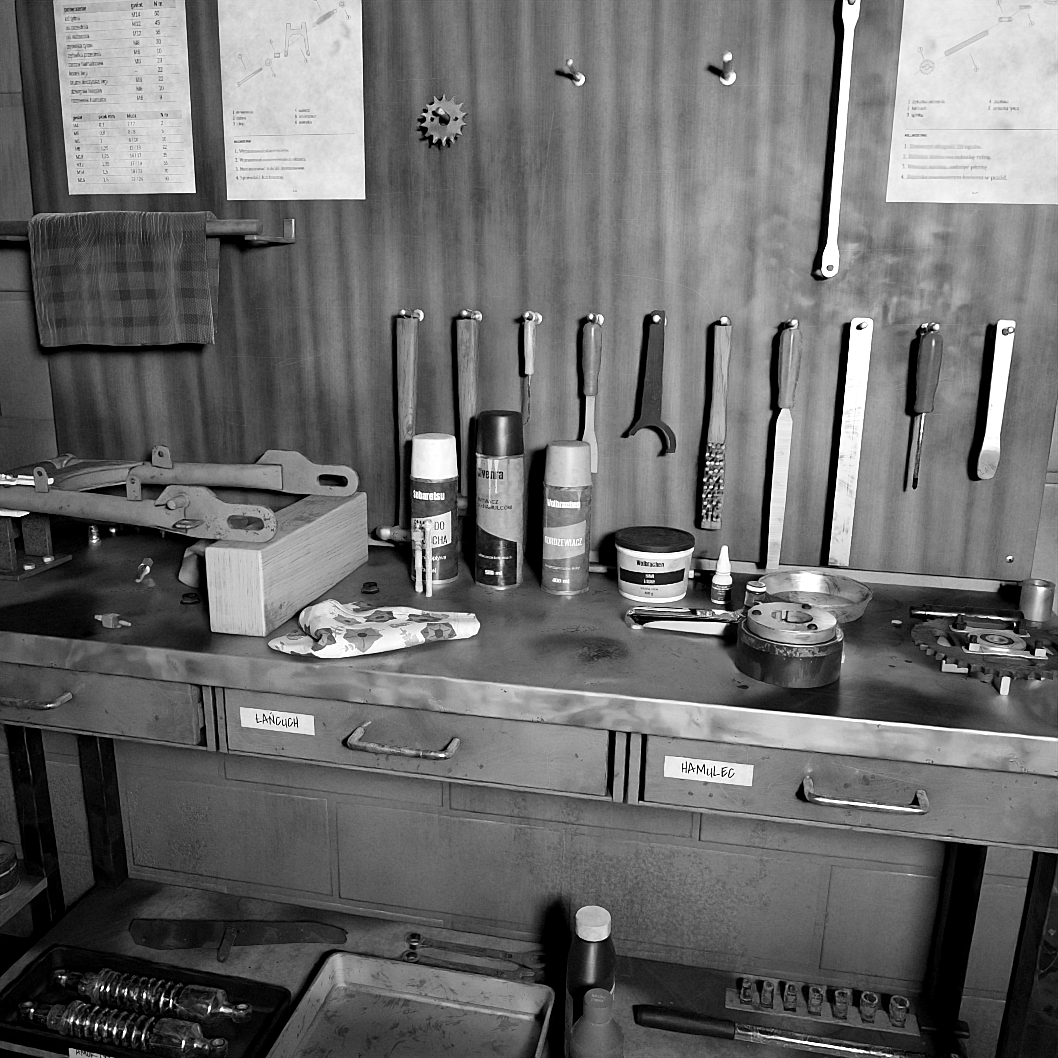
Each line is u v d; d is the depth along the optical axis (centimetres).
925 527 129.0
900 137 117.9
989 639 101.0
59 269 131.2
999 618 115.1
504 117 127.0
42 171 142.3
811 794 94.4
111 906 163.5
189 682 106.0
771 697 96.0
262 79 132.2
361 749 103.0
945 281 121.0
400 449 136.2
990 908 142.3
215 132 135.5
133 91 136.4
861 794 96.7
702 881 151.0
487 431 122.8
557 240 129.6
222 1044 129.3
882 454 127.8
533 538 140.7
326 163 133.3
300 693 103.4
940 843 141.4
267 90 132.4
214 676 105.1
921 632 103.8
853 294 123.6
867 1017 139.9
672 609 114.0
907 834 98.0
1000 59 113.6
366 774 158.7
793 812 98.7
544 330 132.9
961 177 117.6
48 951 146.2
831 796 94.0
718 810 101.7
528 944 156.7
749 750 98.0
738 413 130.3
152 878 173.9
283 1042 128.8
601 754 101.5
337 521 126.9
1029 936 102.1
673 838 150.3
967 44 113.9
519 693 98.1
